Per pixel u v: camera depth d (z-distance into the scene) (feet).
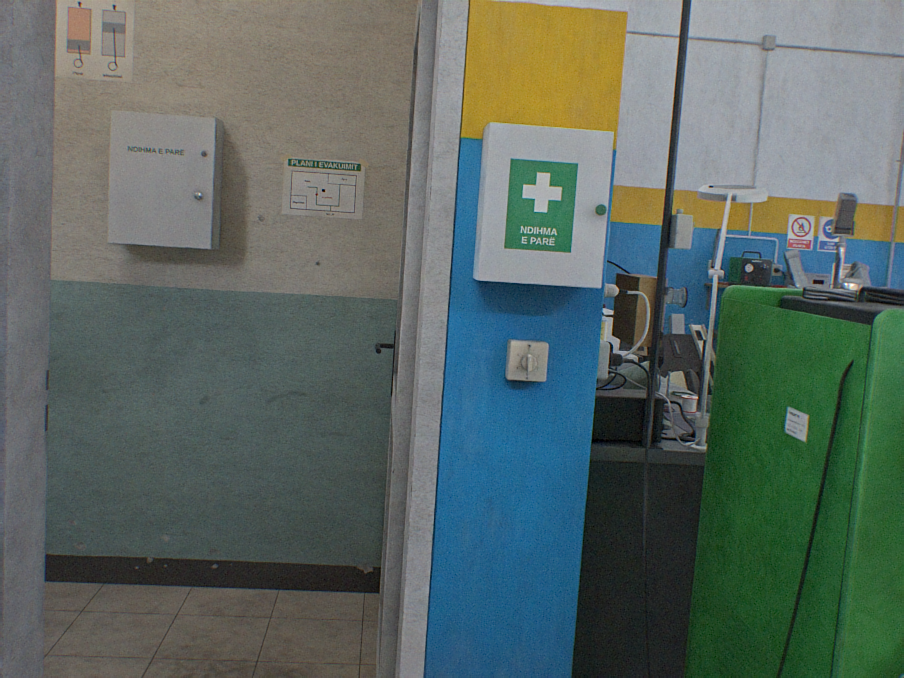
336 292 10.942
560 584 6.220
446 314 5.949
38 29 5.948
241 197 10.735
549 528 6.170
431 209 5.866
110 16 10.389
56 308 10.717
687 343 17.293
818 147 21.693
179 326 10.847
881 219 22.005
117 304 10.764
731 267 21.596
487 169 5.513
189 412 10.969
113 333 10.798
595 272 5.633
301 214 10.796
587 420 6.106
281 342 10.959
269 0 10.513
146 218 10.196
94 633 9.783
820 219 21.882
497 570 6.175
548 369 6.047
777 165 21.667
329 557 11.298
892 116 21.744
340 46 10.629
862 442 4.646
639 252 21.650
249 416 11.029
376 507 11.272
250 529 11.184
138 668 9.090
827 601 4.908
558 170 5.545
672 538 7.282
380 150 10.795
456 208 5.886
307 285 10.907
